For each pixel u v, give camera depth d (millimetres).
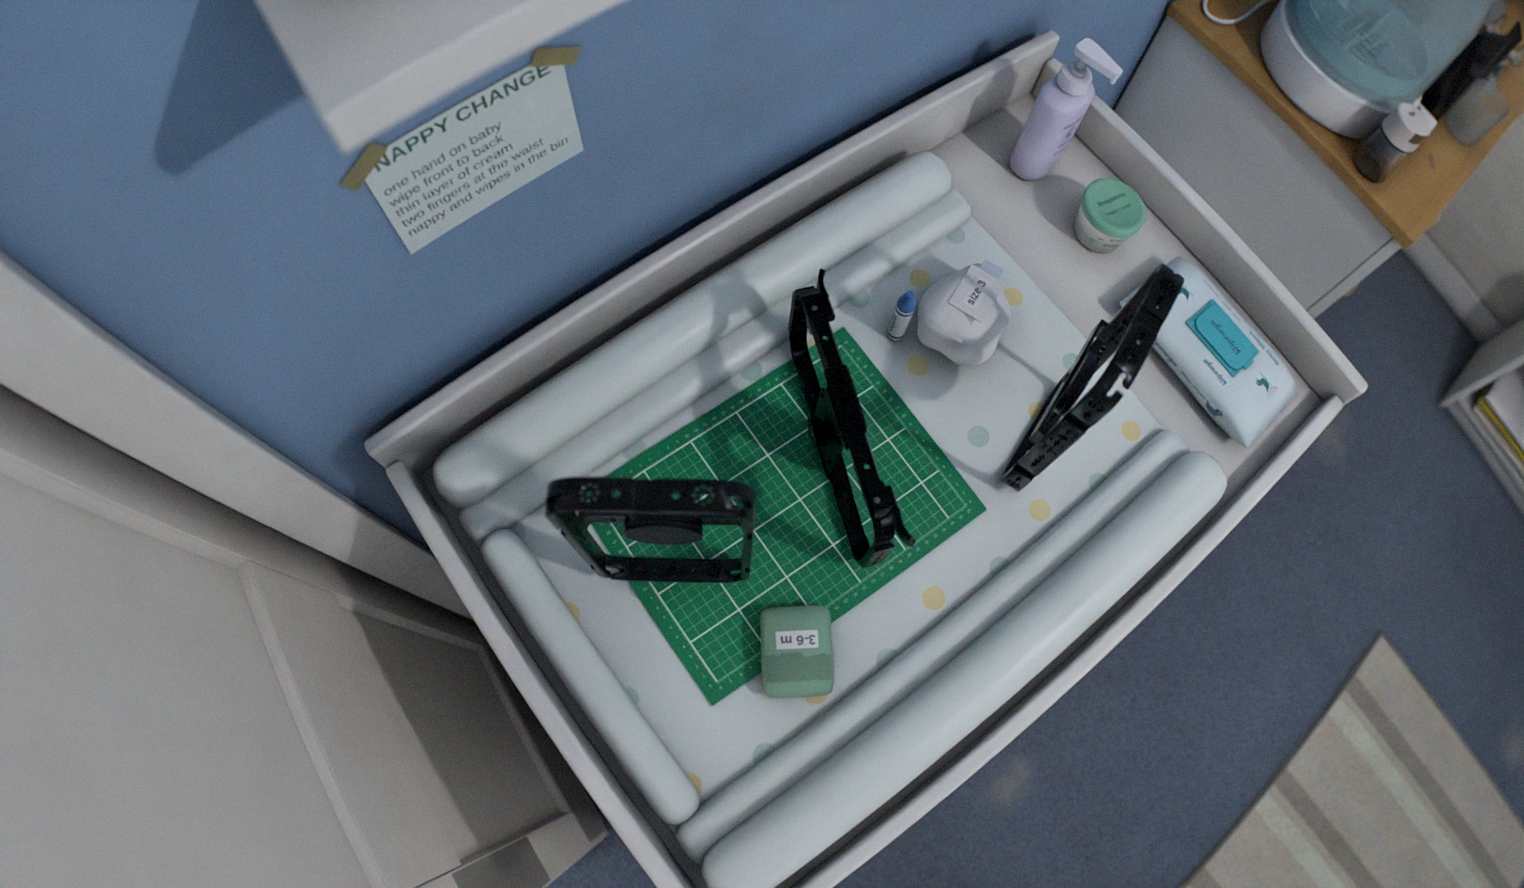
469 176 538
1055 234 875
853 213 794
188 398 496
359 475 752
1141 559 690
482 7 277
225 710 509
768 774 650
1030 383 790
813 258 783
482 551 705
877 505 614
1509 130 1490
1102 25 989
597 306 731
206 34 329
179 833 385
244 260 459
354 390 644
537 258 671
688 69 594
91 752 349
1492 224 1666
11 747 292
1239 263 820
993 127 923
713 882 601
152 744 407
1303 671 1569
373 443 679
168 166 370
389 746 739
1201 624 1602
